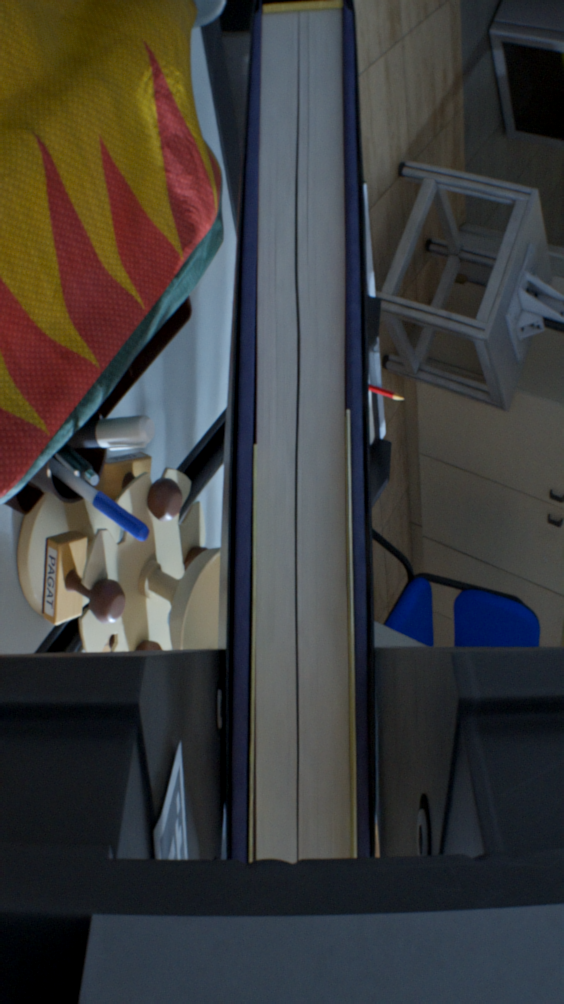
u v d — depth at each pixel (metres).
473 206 3.208
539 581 3.246
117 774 0.068
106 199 0.548
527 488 2.997
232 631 0.157
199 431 0.874
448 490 3.237
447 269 2.868
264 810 0.148
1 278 0.494
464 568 3.455
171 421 0.830
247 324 0.151
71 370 0.537
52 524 0.707
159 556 0.712
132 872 0.057
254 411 0.162
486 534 3.261
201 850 0.114
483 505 3.177
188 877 0.057
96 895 0.056
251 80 0.156
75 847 0.058
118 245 0.570
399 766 0.114
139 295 0.583
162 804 0.082
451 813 0.077
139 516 0.674
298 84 0.162
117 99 0.529
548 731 0.071
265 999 0.051
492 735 0.071
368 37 2.233
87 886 0.056
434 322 2.423
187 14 0.579
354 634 0.149
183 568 0.747
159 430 0.818
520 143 3.471
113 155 0.543
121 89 0.530
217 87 0.740
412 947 0.053
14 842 0.058
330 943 0.053
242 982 0.051
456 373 2.867
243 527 0.147
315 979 0.052
